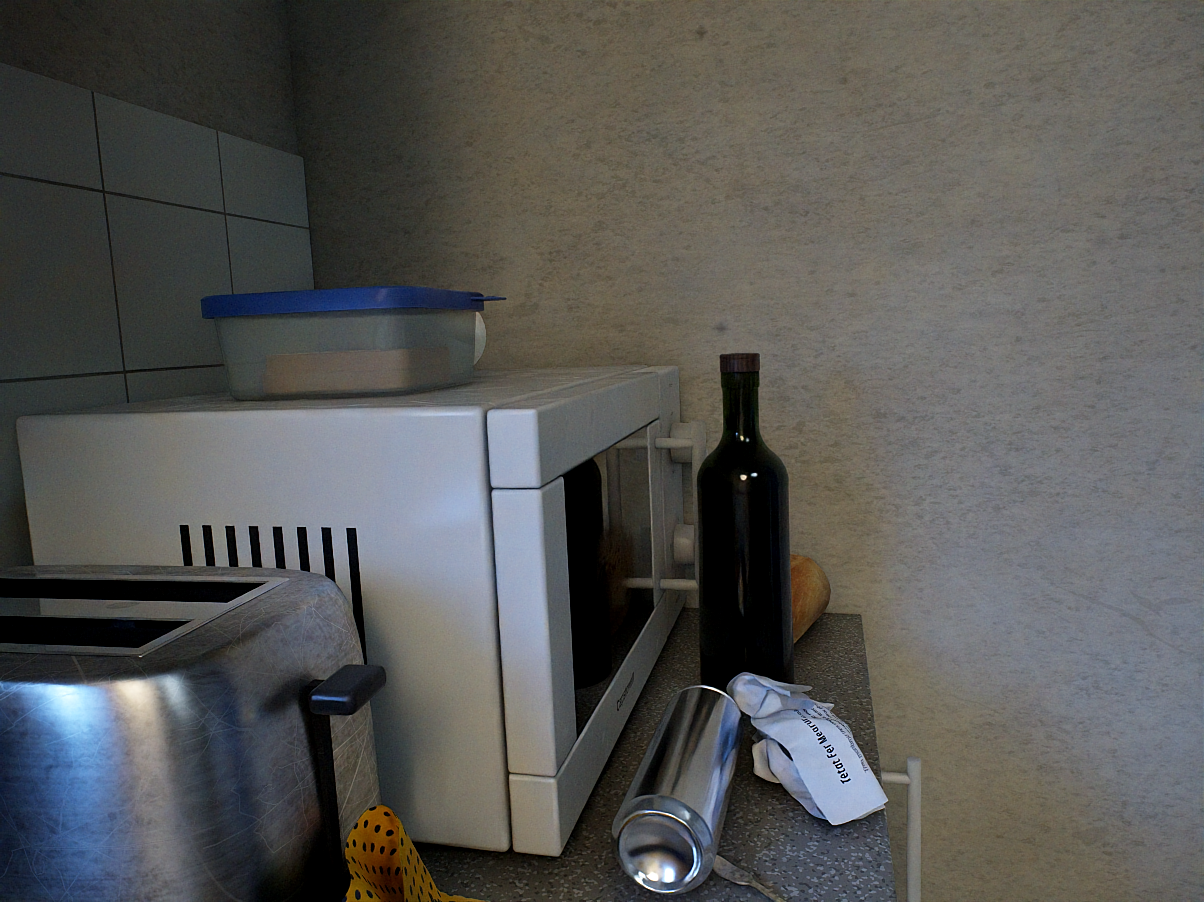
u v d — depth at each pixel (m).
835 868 0.484
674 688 0.734
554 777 0.476
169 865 0.313
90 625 0.379
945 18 0.807
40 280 0.654
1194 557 0.816
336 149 0.978
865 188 0.844
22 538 0.637
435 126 0.945
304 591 0.407
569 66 0.900
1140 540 0.826
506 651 0.470
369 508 0.480
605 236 0.915
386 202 0.971
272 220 0.930
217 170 0.846
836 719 0.562
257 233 0.905
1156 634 0.833
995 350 0.835
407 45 0.940
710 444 0.917
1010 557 0.857
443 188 0.952
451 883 0.485
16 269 0.634
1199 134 0.769
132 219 0.741
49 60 0.672
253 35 0.914
